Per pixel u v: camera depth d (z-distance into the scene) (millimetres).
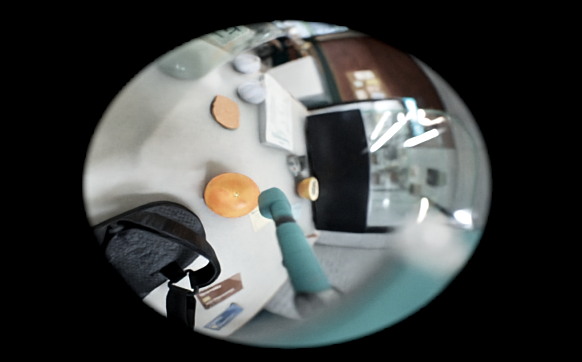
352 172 377
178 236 55
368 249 2043
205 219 138
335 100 1810
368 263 1649
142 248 57
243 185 131
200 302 94
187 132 115
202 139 133
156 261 63
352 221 404
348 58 1373
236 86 163
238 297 153
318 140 403
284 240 57
